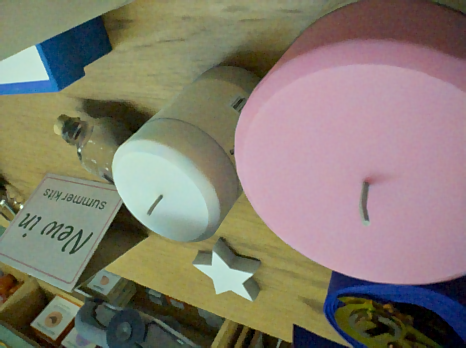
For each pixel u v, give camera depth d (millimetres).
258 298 299
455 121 69
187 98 176
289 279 268
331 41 77
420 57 67
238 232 270
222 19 192
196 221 157
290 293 276
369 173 85
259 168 99
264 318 309
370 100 76
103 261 296
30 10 79
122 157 159
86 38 222
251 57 195
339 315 198
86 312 149
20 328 1825
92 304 152
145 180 162
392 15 81
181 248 316
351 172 87
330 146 87
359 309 188
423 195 81
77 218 307
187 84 225
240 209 257
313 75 78
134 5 214
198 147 149
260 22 183
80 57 219
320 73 77
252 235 264
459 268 83
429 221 83
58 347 1655
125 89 253
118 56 241
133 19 220
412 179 80
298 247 106
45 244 301
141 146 151
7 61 213
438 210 81
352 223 94
